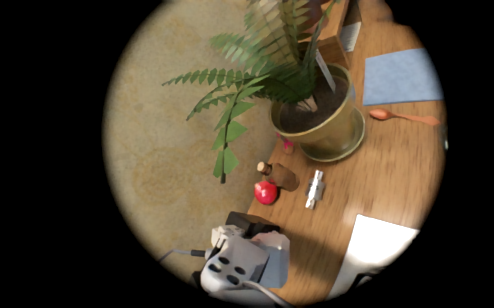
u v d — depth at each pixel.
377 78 0.305
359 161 0.254
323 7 0.393
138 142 0.209
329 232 0.227
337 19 0.315
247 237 0.149
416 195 0.180
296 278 0.217
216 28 0.286
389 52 0.317
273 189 0.300
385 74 0.297
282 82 0.157
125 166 0.196
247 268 0.073
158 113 0.228
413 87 0.247
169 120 0.241
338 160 0.278
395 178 0.208
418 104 0.232
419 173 0.190
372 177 0.229
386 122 0.255
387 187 0.209
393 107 0.259
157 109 0.227
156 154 0.229
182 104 0.255
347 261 0.186
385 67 0.304
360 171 0.245
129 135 0.200
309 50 0.148
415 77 0.252
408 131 0.225
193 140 0.272
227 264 0.072
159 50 0.220
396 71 0.283
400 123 0.239
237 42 0.218
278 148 0.386
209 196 0.299
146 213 0.217
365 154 0.253
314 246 0.229
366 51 0.363
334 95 0.224
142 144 0.214
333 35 0.293
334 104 0.216
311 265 0.216
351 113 0.215
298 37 0.192
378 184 0.219
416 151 0.205
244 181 0.361
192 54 0.259
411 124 0.227
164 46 0.224
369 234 0.188
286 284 0.219
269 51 0.209
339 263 0.196
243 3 0.325
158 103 0.227
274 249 0.116
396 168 0.214
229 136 0.058
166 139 0.239
